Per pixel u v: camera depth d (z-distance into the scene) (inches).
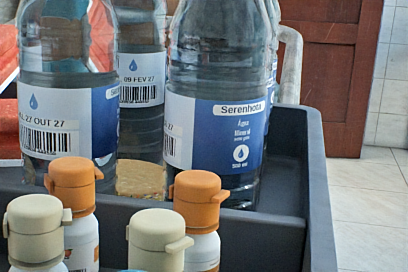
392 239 87.92
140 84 19.05
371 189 107.10
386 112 130.49
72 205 11.53
